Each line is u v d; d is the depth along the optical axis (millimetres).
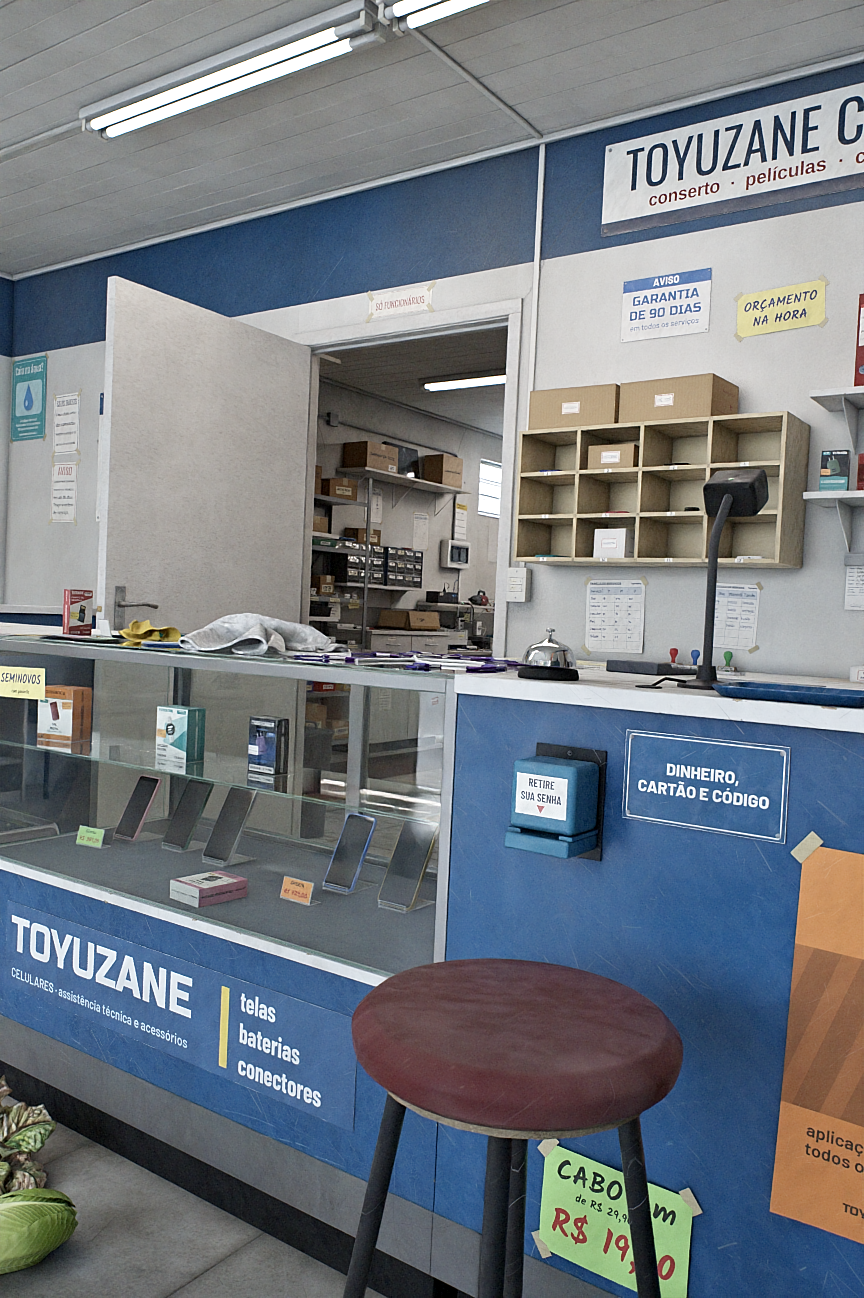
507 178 3628
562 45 2964
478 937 1394
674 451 3262
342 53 3060
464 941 1407
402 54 3051
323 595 7033
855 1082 1111
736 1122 1190
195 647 1761
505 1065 854
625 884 1269
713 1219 1206
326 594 7325
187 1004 1728
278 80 3234
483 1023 929
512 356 3601
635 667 1663
